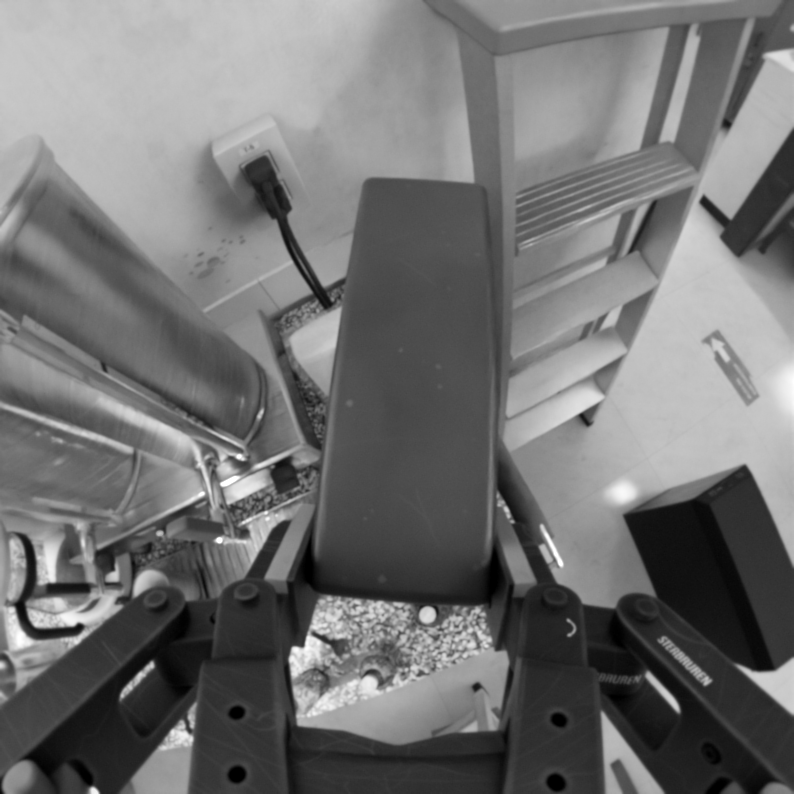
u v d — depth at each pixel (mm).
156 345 242
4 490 247
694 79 373
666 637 54
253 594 69
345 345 105
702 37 323
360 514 91
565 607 66
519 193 474
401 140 438
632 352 1385
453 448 95
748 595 635
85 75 226
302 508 108
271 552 93
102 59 223
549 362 907
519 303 956
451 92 398
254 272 529
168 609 64
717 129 395
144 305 226
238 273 517
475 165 406
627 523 1157
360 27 296
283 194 374
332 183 457
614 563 1147
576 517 1227
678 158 467
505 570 80
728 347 1307
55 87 219
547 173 582
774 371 1229
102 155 293
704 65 346
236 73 292
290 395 405
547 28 230
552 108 462
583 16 225
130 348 221
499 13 226
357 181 470
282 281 559
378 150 439
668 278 1463
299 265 384
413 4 289
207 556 475
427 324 106
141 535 395
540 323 681
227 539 312
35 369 172
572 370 897
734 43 292
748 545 673
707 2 223
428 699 1102
